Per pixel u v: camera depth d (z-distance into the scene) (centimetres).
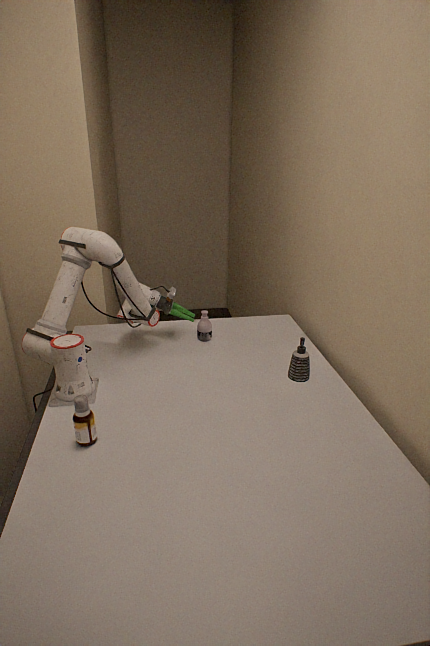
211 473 121.3
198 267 419.1
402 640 81.1
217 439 135.0
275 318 226.2
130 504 110.6
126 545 99.4
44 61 176.4
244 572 93.7
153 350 190.4
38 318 223.1
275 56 242.6
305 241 213.4
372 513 109.0
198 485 117.0
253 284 325.1
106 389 160.6
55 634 81.2
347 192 166.2
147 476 119.8
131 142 361.3
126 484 116.9
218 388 162.4
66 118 186.6
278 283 262.1
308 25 193.8
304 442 134.2
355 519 107.2
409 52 123.1
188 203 391.1
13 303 217.4
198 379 168.2
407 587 90.9
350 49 157.1
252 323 219.6
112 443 132.5
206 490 115.4
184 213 394.4
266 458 127.3
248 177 321.5
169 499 112.3
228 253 418.3
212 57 344.8
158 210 389.2
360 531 103.9
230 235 403.2
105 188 264.6
